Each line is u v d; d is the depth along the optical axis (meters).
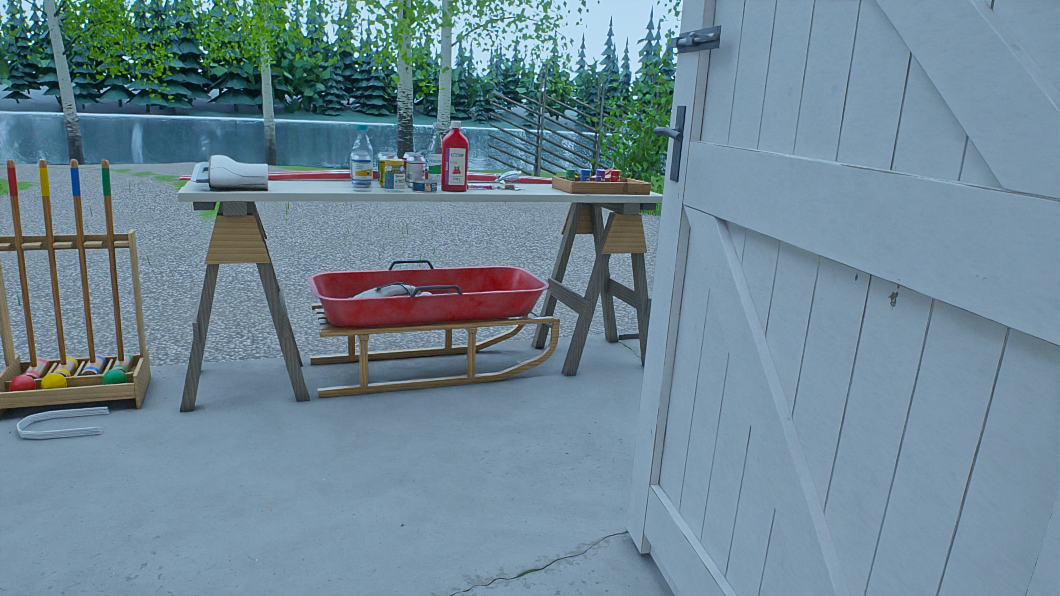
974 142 0.706
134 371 2.423
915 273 0.788
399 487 1.912
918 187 0.783
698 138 1.389
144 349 2.400
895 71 0.849
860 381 0.918
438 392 2.553
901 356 0.843
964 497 0.746
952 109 0.734
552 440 2.241
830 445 0.980
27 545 1.547
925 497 0.801
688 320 1.450
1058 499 0.608
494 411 2.425
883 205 0.841
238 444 2.081
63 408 2.221
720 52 1.305
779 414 1.074
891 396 0.860
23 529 1.601
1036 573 0.628
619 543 1.723
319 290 2.619
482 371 2.779
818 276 1.010
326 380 2.592
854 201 0.894
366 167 2.256
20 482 1.791
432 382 2.583
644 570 1.624
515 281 2.934
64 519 1.653
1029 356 0.667
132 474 1.875
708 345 1.359
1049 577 0.614
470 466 2.047
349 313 2.395
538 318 2.681
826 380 0.991
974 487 0.731
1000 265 0.674
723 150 1.247
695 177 1.361
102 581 1.456
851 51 0.932
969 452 0.738
